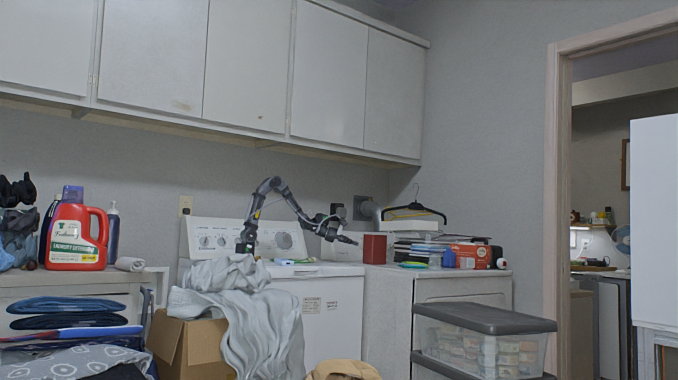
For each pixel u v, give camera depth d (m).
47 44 1.864
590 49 2.487
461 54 3.010
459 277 2.272
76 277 1.596
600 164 4.509
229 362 1.511
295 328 1.666
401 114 3.048
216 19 2.292
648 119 1.681
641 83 3.732
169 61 2.146
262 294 1.665
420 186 3.181
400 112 3.043
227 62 2.318
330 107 2.697
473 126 2.889
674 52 3.433
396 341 2.156
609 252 4.383
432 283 2.160
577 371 2.705
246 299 1.619
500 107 2.754
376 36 2.936
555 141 2.472
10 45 1.793
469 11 2.992
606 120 4.504
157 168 2.420
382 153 2.962
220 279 1.617
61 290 1.613
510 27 2.752
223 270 1.633
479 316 1.639
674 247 1.589
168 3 2.154
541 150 2.536
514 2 2.747
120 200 2.309
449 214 2.972
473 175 2.857
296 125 2.551
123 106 2.040
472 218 2.836
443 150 3.054
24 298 1.534
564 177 2.503
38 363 1.221
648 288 1.637
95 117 2.249
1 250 1.532
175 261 2.459
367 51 2.893
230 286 1.649
